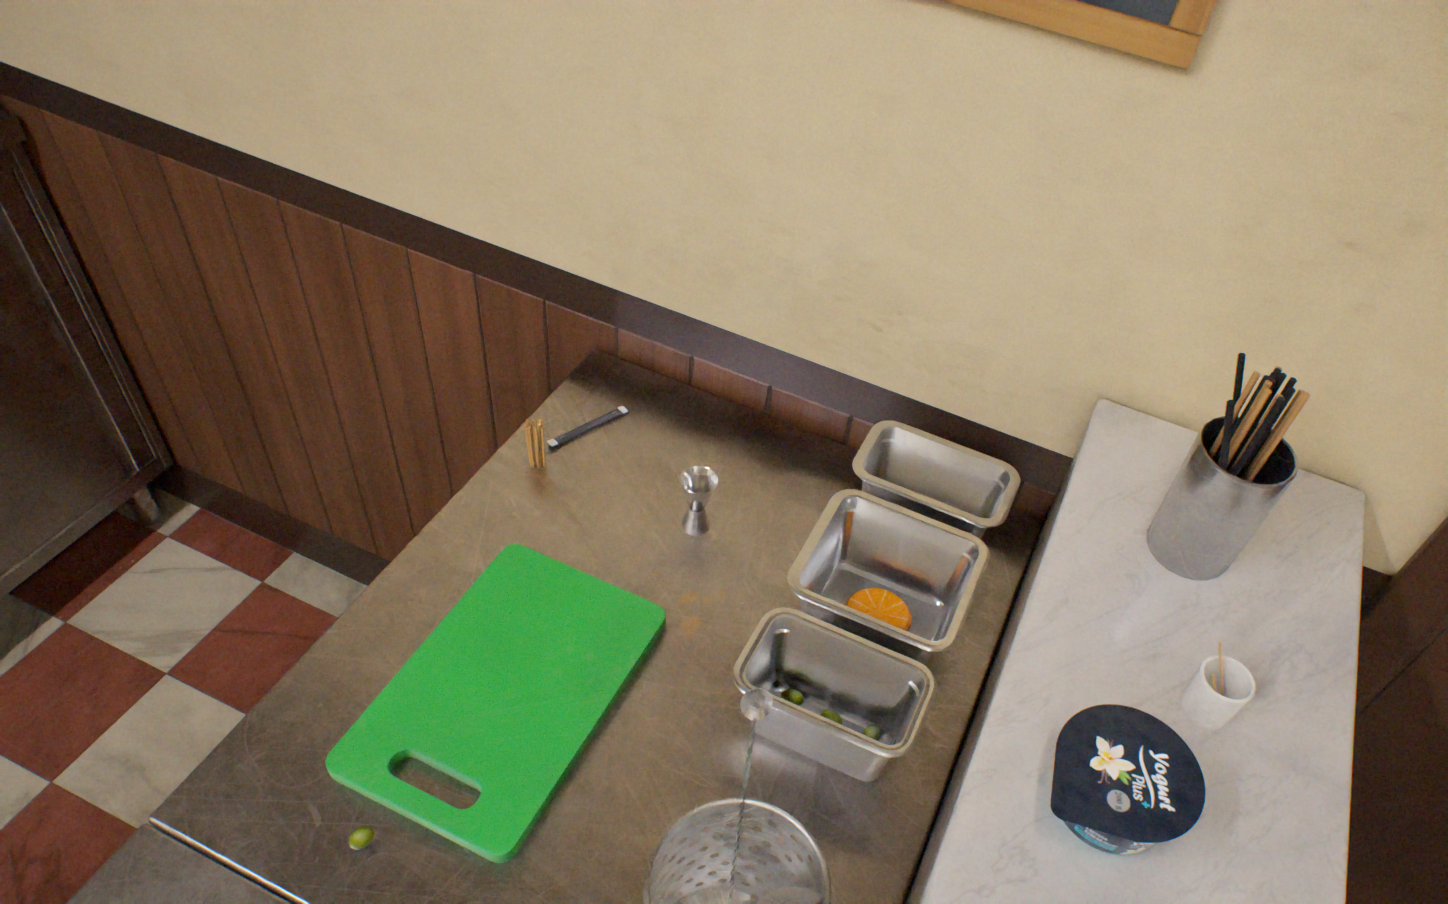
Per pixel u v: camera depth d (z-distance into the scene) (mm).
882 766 941
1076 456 1052
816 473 1245
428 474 1754
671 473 1219
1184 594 913
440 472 1734
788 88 1011
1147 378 1058
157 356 1874
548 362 1435
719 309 1237
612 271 1268
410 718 949
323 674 989
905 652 1006
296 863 866
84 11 1352
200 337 1769
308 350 1658
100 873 844
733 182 1109
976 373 1143
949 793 924
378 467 1808
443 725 947
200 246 1593
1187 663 861
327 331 1602
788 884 827
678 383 1328
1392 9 768
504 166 1228
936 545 1082
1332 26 790
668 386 1322
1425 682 1168
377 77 1219
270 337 1679
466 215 1309
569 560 1115
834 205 1077
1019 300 1060
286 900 848
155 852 860
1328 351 960
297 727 949
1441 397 945
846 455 1272
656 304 1274
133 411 1971
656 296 1266
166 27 1309
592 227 1235
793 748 978
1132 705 827
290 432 1855
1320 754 814
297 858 869
